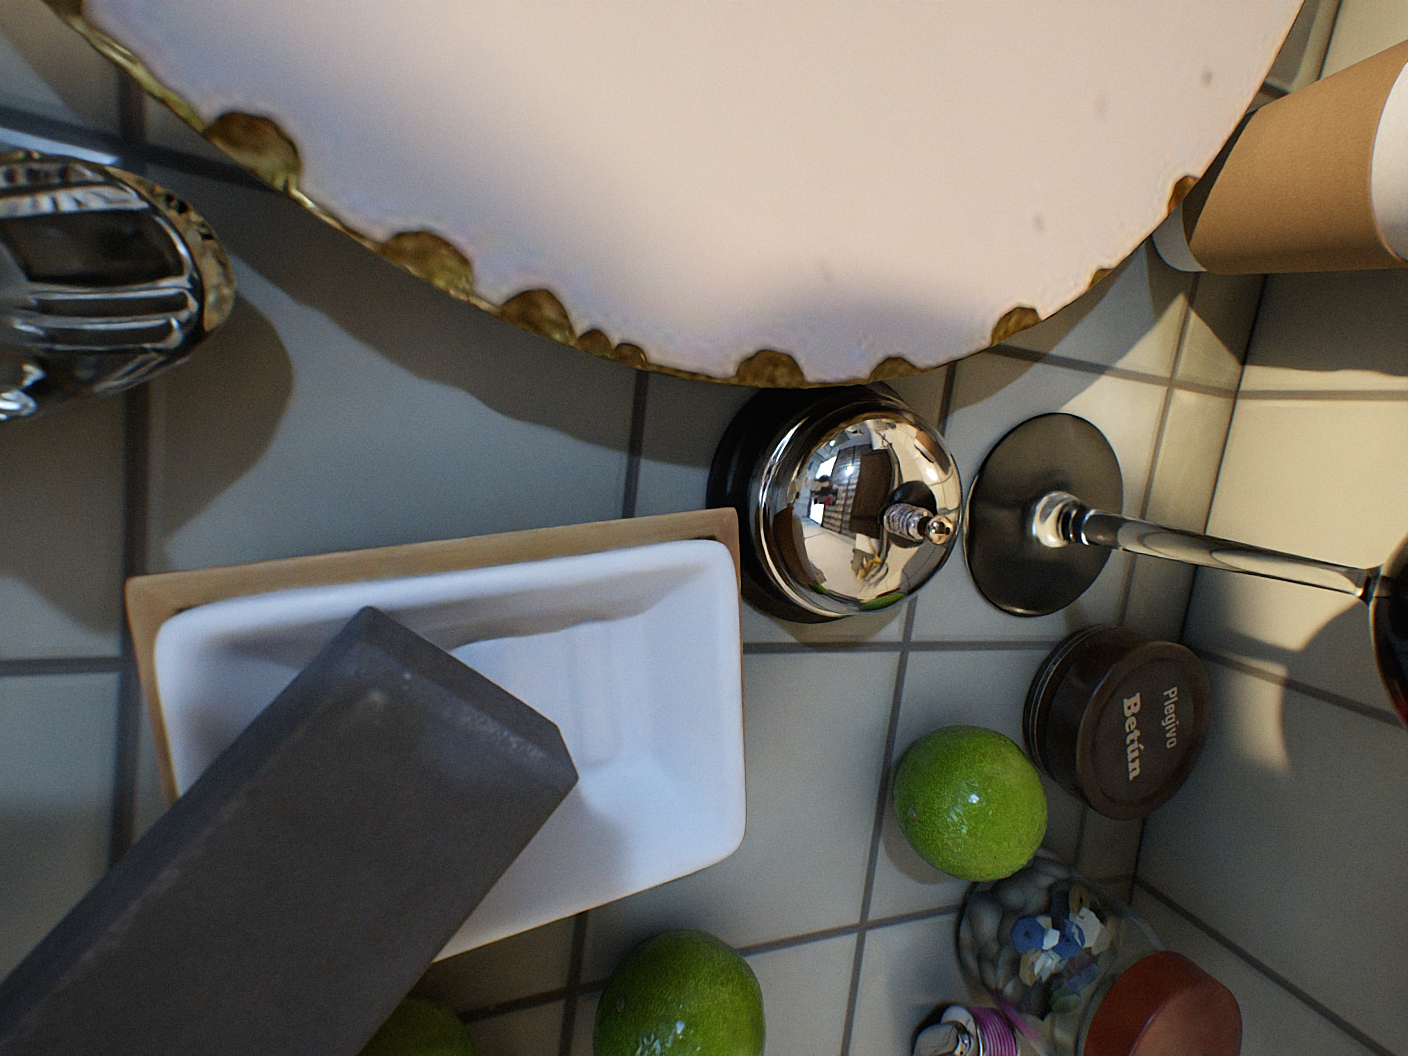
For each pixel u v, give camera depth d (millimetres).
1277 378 304
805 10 176
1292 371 300
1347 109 217
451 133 150
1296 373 298
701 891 251
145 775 180
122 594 172
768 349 187
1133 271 283
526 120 155
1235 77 235
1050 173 213
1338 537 282
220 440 174
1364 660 274
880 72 186
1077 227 221
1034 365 271
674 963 218
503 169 155
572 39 156
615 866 184
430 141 149
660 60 164
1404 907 262
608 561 166
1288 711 294
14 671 168
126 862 133
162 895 121
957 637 280
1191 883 324
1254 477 309
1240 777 308
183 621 137
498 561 168
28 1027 118
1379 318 277
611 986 221
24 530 164
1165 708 294
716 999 213
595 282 166
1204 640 323
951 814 239
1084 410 286
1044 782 314
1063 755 282
